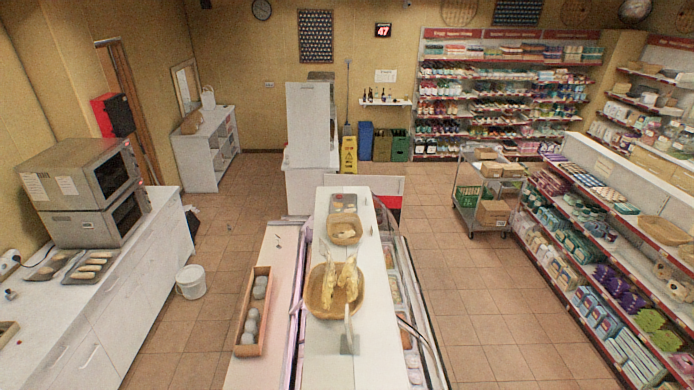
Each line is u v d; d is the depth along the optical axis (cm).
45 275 227.3
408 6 496.7
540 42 538.9
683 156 412.0
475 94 555.8
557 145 595.7
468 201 456.4
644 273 257.6
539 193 384.5
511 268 370.2
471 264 374.6
